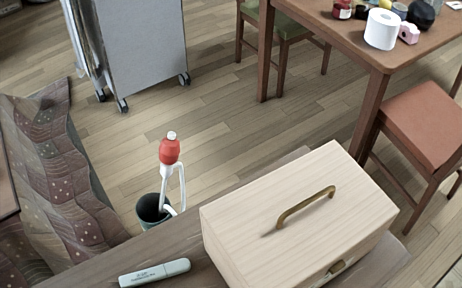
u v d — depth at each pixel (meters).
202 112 1.926
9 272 1.199
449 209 1.492
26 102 1.767
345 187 0.574
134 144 1.787
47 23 2.662
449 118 1.291
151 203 1.325
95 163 1.710
